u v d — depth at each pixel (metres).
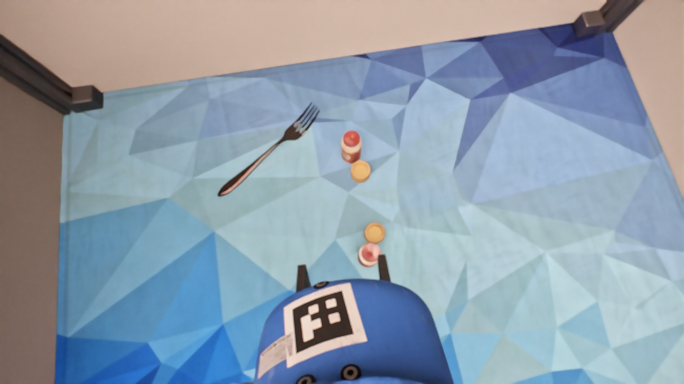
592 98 0.569
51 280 0.483
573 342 0.476
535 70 0.581
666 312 0.486
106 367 0.466
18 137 0.468
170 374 0.464
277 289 0.492
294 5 0.468
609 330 0.480
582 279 0.497
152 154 0.542
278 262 0.501
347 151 0.496
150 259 0.502
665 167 0.539
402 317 0.138
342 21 0.510
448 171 0.537
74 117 0.557
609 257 0.505
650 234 0.513
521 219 0.518
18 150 0.465
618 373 0.467
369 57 0.586
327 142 0.548
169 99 0.565
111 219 0.516
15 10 0.406
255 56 0.549
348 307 0.138
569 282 0.496
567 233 0.513
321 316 0.137
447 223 0.516
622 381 0.464
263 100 0.565
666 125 0.534
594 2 0.565
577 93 0.571
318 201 0.524
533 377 0.465
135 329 0.478
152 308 0.485
